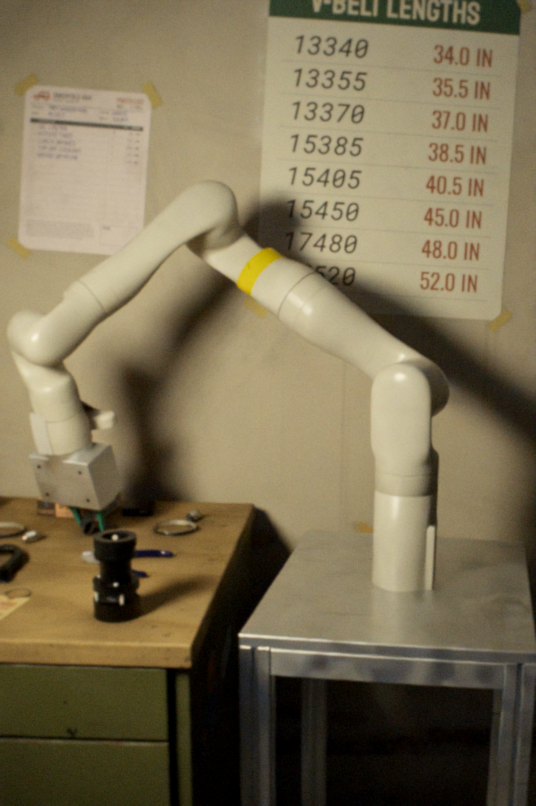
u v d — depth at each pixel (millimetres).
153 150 1592
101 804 1084
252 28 1573
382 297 1663
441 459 1719
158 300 1633
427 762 1813
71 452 1362
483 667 1174
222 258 1447
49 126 1571
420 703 1791
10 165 1576
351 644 1175
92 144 1581
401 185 1635
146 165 1595
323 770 1678
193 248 1443
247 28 1573
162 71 1573
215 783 1285
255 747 1211
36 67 1554
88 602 1165
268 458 1693
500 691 1634
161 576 1274
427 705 1793
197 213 1384
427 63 1605
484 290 1675
